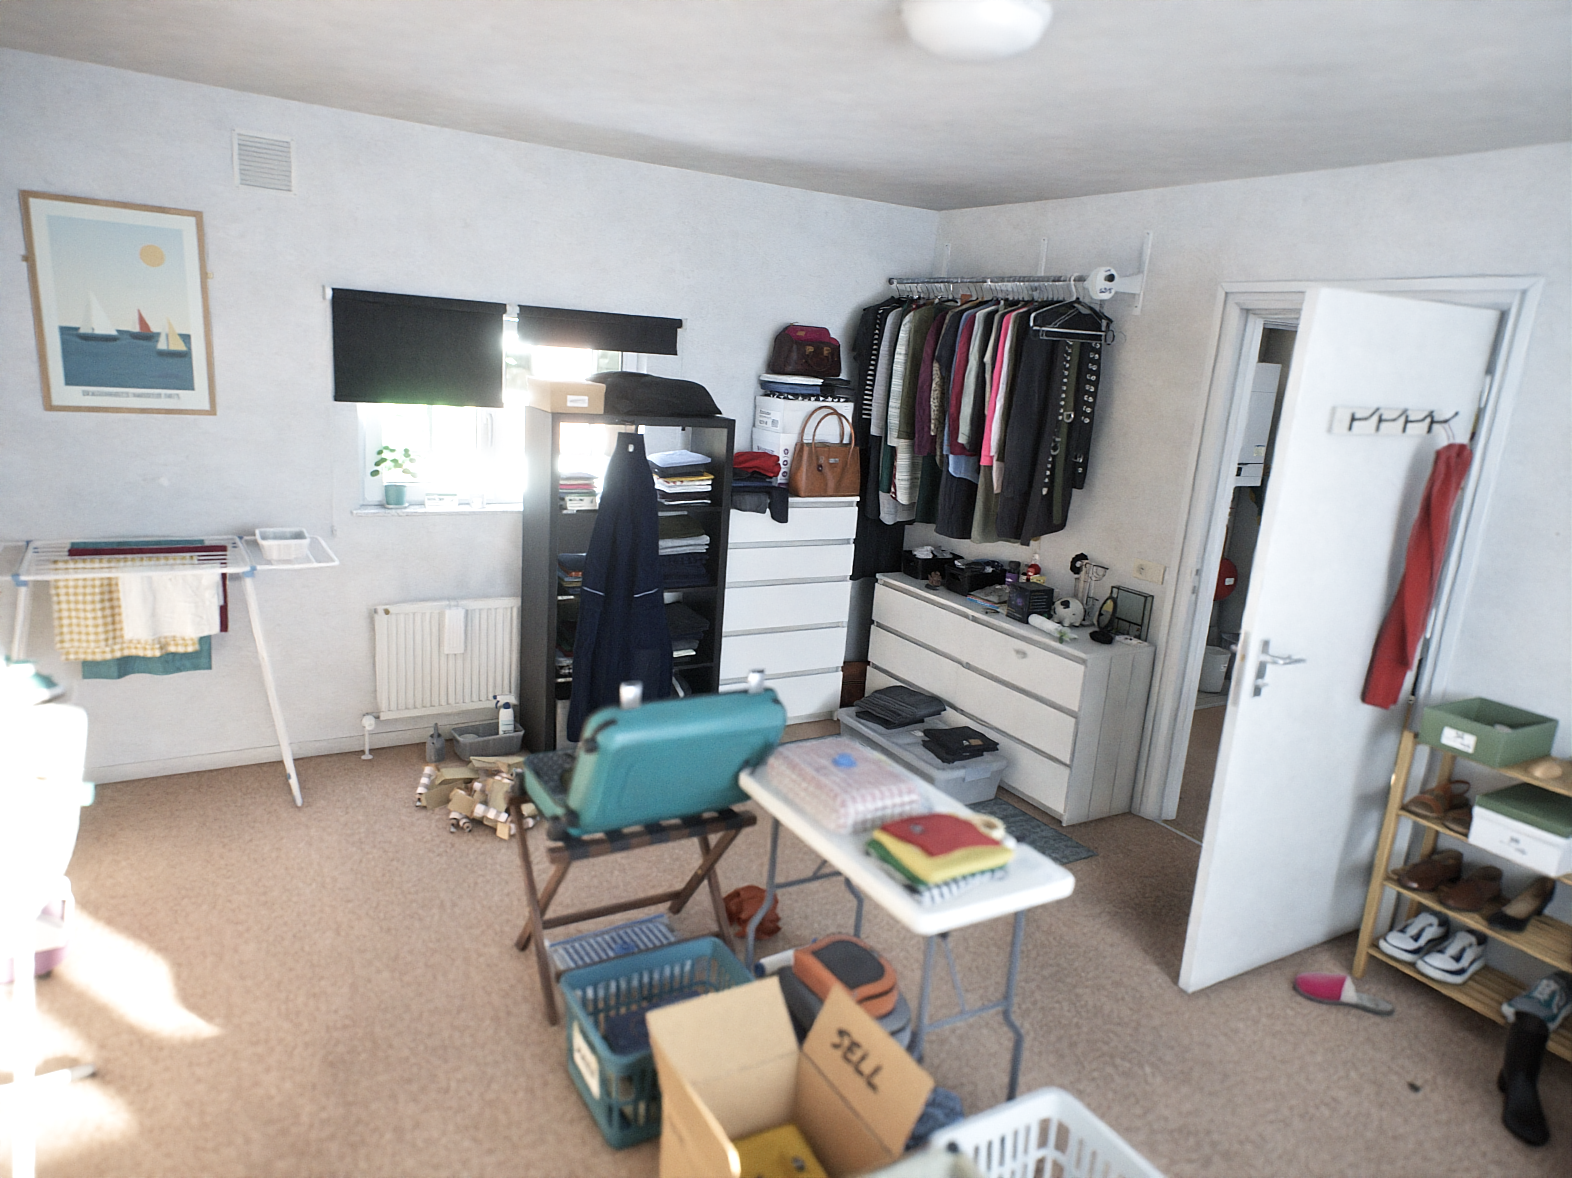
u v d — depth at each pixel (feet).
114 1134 7.748
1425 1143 8.682
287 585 13.629
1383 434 9.730
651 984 8.991
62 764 6.931
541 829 12.688
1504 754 9.660
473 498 14.567
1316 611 9.951
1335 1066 9.523
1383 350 9.496
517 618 14.942
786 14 7.539
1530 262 10.142
